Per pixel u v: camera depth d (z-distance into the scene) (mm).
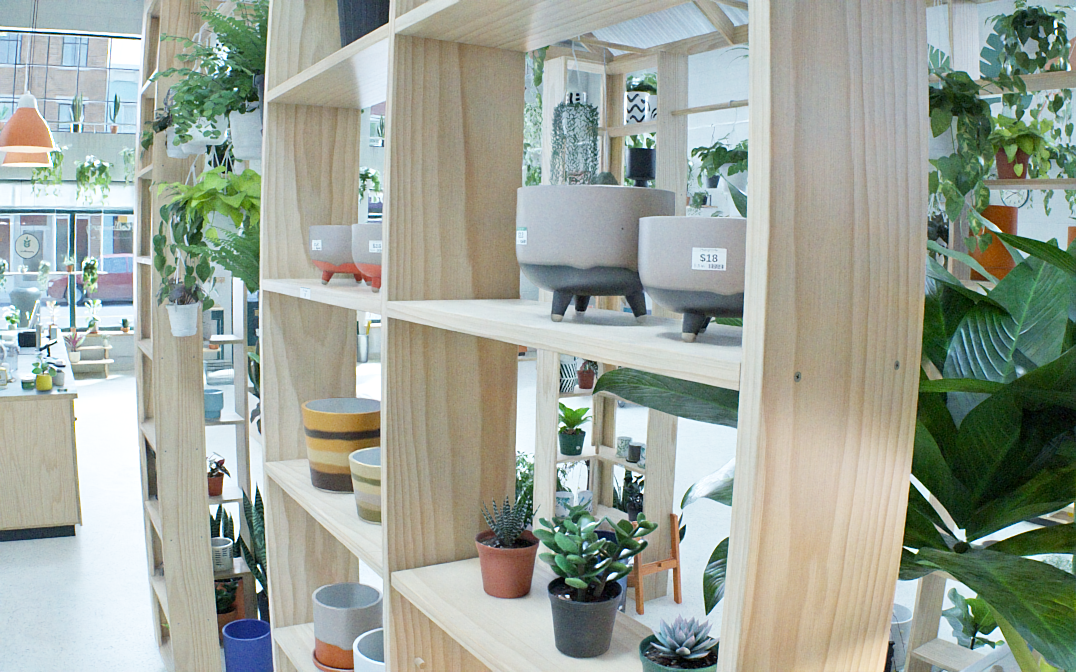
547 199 763
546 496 4421
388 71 1011
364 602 1518
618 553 846
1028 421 856
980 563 896
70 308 10723
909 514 1112
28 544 4475
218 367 10433
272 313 1537
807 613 575
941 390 862
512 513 977
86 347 10479
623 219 749
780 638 561
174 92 2356
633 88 6990
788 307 532
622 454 4436
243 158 1946
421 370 1054
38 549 4418
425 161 1033
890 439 608
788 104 519
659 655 713
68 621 3572
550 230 762
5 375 4735
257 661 3103
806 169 532
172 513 2955
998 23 8194
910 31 589
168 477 2941
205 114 1739
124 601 3872
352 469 1233
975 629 2910
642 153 4191
